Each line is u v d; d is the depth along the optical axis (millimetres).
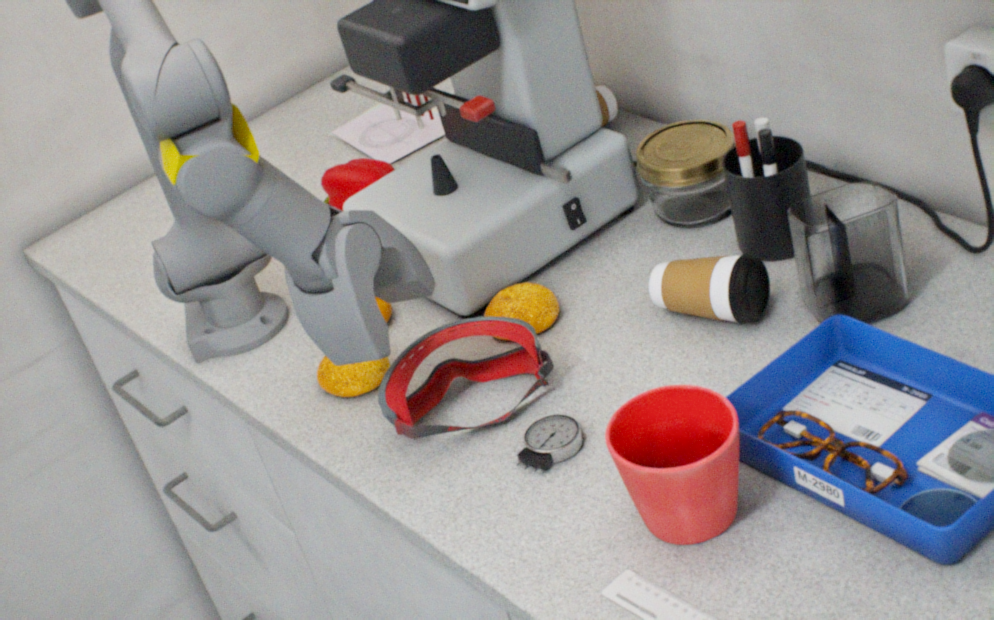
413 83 1515
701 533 1258
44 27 1941
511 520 1348
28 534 2159
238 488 1851
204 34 2078
